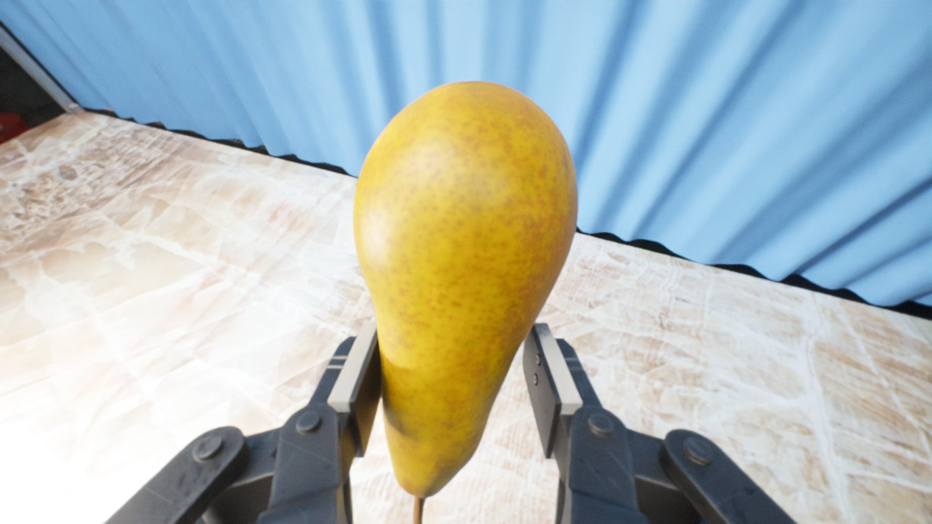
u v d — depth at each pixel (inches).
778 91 13.97
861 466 14.48
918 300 19.48
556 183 3.10
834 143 14.03
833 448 14.90
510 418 15.53
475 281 3.03
